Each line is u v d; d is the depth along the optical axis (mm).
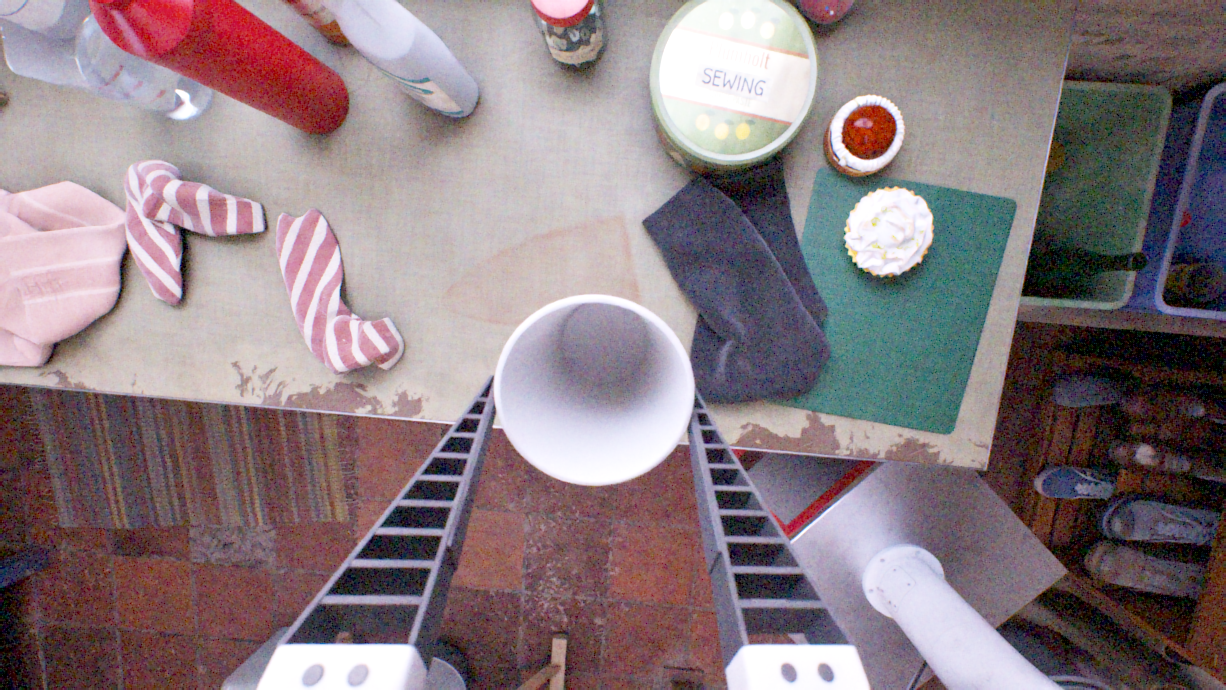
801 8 476
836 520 727
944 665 561
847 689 114
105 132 536
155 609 1642
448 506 143
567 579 1578
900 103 506
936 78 502
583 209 532
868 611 746
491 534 1564
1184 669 1238
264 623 1637
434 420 573
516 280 546
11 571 1528
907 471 712
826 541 732
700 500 165
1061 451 1390
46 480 1586
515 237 539
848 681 115
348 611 120
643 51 507
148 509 1585
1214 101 745
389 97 521
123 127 535
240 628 1643
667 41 445
